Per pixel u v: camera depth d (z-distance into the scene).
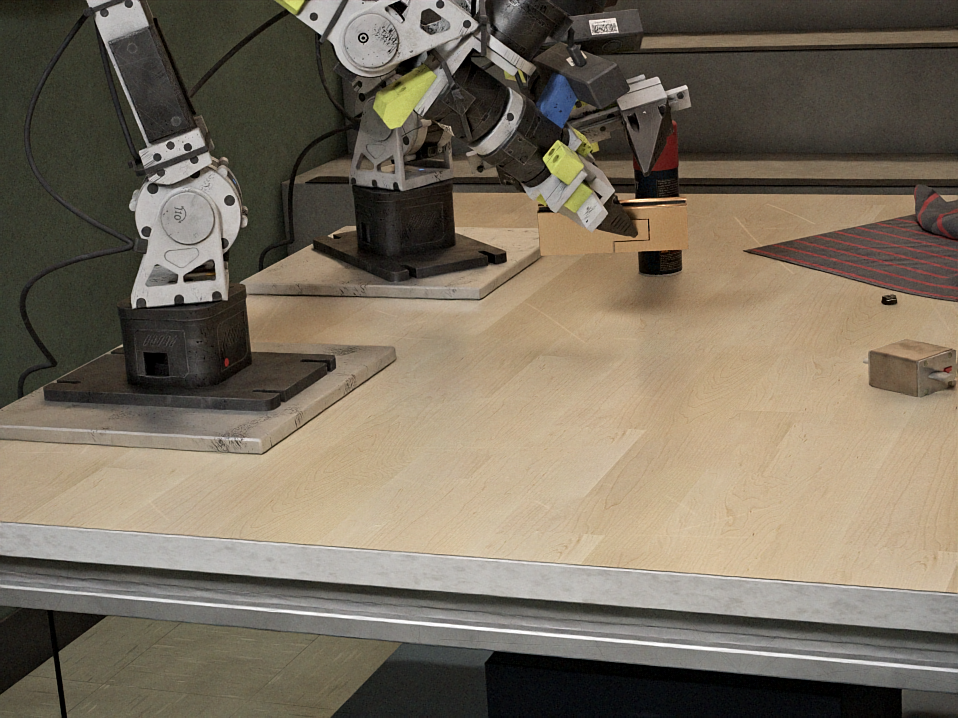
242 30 3.432
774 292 1.892
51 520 1.423
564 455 1.481
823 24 3.712
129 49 1.575
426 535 1.343
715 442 1.485
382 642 2.931
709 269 1.996
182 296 1.629
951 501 1.335
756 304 1.855
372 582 1.333
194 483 1.479
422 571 1.317
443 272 2.002
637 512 1.356
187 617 1.407
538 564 1.285
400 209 2.036
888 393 1.569
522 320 1.858
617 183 3.348
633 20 1.794
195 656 2.930
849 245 2.047
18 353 2.866
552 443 1.509
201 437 1.546
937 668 1.219
